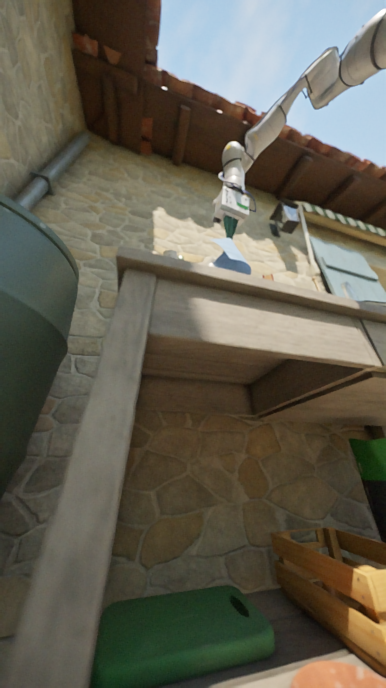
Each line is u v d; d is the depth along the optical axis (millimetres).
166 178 1733
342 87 567
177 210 1524
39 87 1133
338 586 400
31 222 511
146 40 1366
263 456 792
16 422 390
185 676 320
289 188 2033
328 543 611
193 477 694
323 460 850
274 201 2127
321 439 897
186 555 592
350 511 777
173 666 321
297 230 1921
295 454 831
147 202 1469
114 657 324
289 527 697
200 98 1582
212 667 331
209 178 1974
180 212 1521
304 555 482
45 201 1184
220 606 441
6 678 134
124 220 1293
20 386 397
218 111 1602
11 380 380
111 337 275
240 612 452
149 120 1676
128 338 281
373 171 1982
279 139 1742
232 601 474
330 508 763
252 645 355
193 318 336
